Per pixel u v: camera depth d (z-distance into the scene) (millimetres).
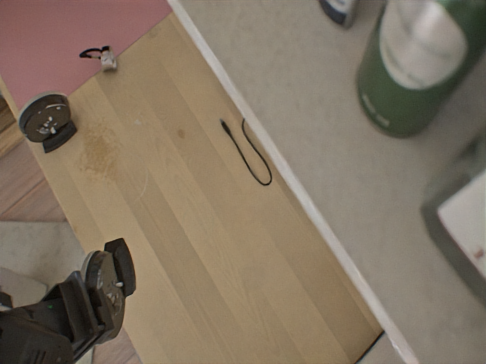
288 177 269
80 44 1031
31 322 468
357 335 872
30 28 1039
